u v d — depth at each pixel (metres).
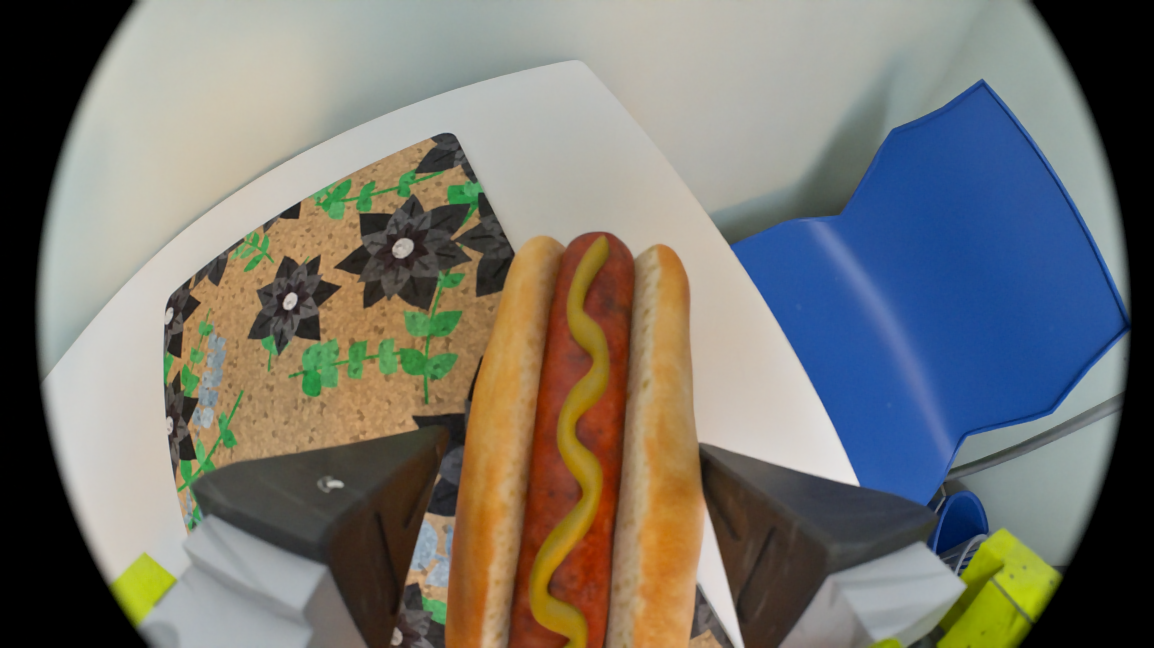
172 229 0.169
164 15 0.060
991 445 0.504
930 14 0.248
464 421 0.124
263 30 0.115
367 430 0.121
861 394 0.420
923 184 0.334
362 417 0.122
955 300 0.346
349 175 0.168
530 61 0.227
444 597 0.100
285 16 0.117
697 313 0.147
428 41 0.182
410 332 0.136
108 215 0.110
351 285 0.143
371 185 0.165
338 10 0.134
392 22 0.159
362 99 0.194
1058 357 0.188
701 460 0.088
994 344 0.293
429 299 0.142
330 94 0.178
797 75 0.328
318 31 0.138
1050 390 0.198
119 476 0.091
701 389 0.135
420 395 0.127
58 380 0.099
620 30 0.228
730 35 0.258
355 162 0.177
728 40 0.263
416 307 0.140
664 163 0.179
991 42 0.250
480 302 0.142
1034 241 0.209
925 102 0.468
